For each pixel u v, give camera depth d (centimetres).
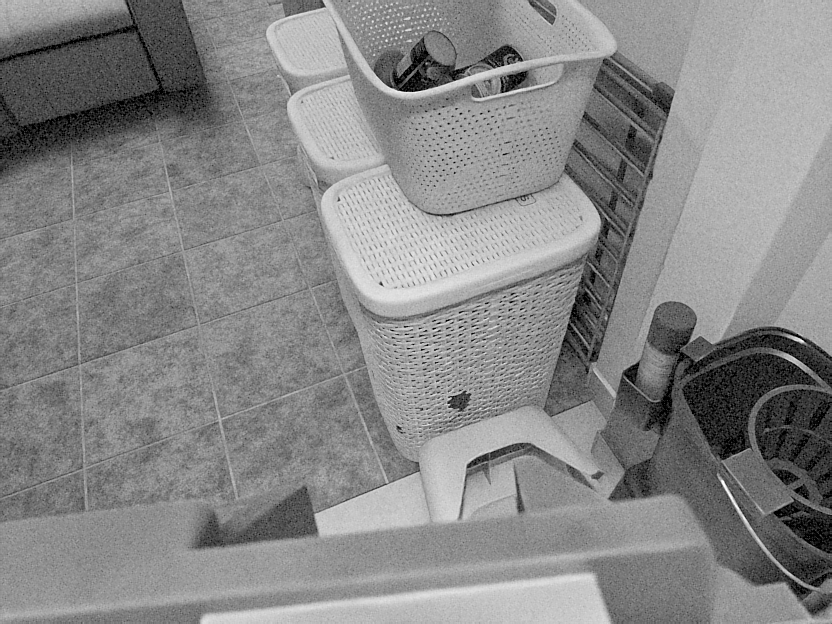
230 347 166.2
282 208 203.4
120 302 179.3
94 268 189.4
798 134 64.0
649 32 108.0
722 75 80.7
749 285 78.0
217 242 194.2
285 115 240.6
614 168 131.6
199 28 295.9
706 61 82.5
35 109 227.3
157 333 170.8
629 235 121.8
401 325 99.7
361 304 104.1
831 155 63.9
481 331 108.3
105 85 232.3
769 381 88.1
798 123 63.5
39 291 184.1
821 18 57.5
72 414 154.7
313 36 153.2
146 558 6.8
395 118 91.6
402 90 125.8
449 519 109.2
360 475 139.9
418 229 104.1
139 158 226.8
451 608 5.9
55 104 229.4
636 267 114.4
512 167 100.0
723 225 78.7
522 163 100.1
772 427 79.2
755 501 66.8
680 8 99.4
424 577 6.1
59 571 6.8
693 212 83.2
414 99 82.9
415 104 85.4
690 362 80.7
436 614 5.9
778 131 66.2
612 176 122.2
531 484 11.0
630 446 122.9
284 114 241.1
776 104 65.3
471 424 127.1
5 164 229.3
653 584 6.1
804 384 83.5
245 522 9.0
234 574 6.4
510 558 6.1
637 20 109.9
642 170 112.0
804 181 65.5
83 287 184.2
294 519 11.0
